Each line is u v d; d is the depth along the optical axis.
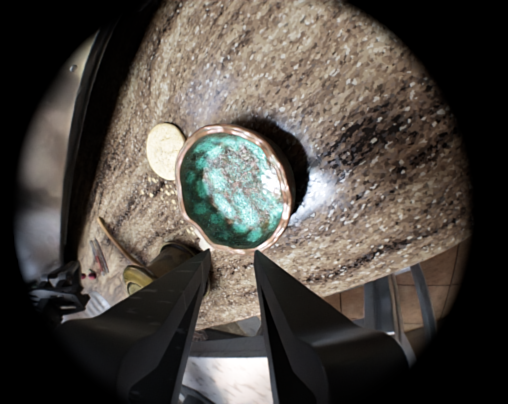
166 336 0.053
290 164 0.193
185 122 0.232
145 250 0.384
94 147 0.347
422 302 0.619
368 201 0.171
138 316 0.052
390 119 0.142
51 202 0.304
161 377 0.061
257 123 0.193
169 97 0.230
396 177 0.154
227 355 0.372
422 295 0.650
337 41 0.138
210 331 2.071
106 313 0.051
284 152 0.191
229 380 0.402
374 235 0.179
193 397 0.559
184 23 0.187
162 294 0.063
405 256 0.171
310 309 0.059
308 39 0.146
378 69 0.133
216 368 0.405
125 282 0.278
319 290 0.229
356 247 0.191
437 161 0.135
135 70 0.239
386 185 0.160
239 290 0.295
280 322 0.059
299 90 0.165
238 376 0.373
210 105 0.209
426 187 0.145
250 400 0.400
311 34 0.144
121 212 0.377
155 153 0.260
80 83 0.186
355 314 1.211
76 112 0.223
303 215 0.205
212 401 0.524
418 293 0.664
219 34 0.176
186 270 0.079
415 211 0.155
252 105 0.189
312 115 0.168
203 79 0.202
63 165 0.262
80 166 0.401
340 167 0.173
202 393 0.533
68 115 0.205
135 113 0.265
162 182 0.288
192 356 0.447
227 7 0.162
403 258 0.172
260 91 0.180
